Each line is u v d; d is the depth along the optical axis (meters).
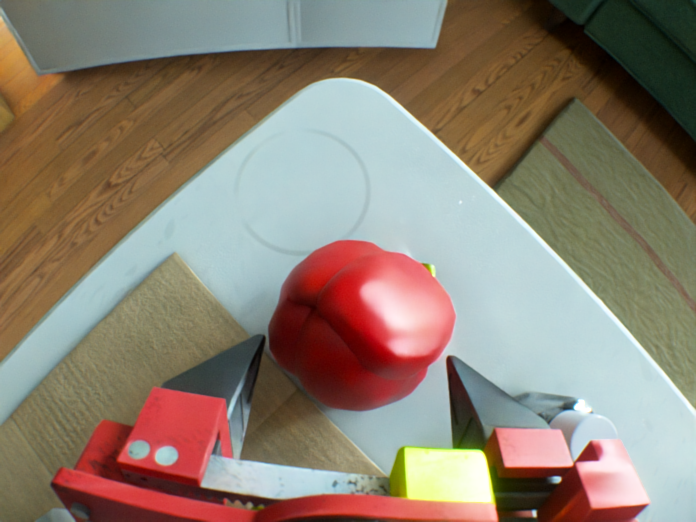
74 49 0.945
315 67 1.124
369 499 0.085
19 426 0.202
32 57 0.933
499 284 0.247
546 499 0.114
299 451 0.214
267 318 0.233
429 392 0.230
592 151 1.120
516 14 1.232
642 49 0.986
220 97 1.084
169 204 0.245
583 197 1.084
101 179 1.008
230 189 0.249
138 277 0.233
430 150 0.265
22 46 0.893
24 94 1.054
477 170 1.083
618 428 0.231
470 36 1.191
